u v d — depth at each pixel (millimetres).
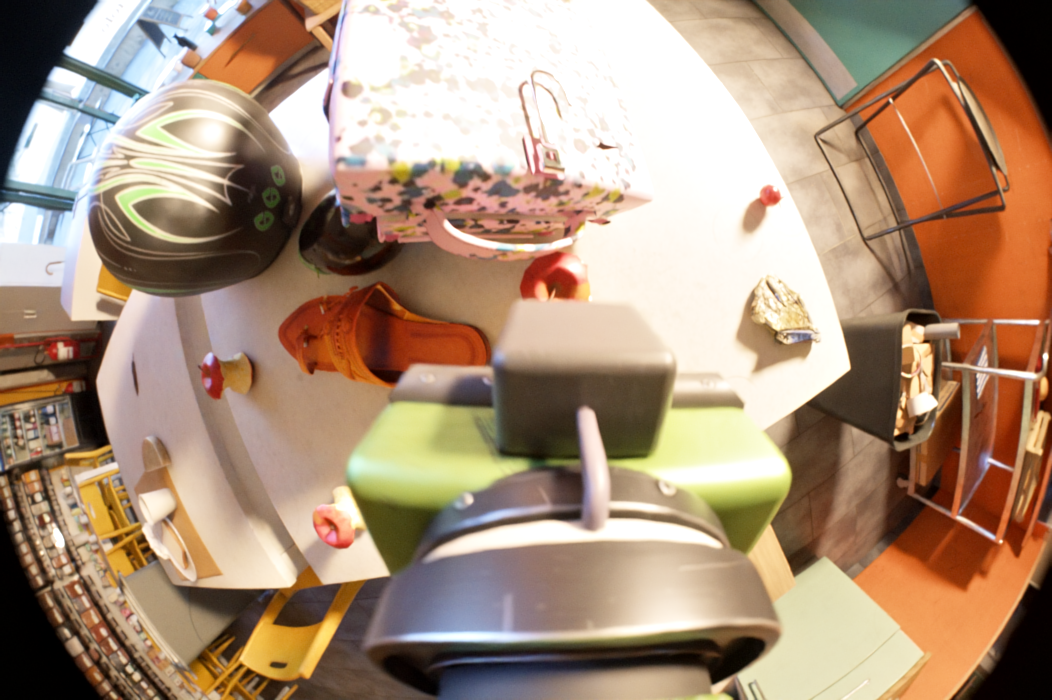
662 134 309
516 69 184
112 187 99
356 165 129
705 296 317
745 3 911
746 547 60
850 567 1045
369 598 1198
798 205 989
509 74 180
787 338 296
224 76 811
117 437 420
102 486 914
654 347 56
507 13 184
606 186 224
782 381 316
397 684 1248
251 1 591
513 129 179
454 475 57
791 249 307
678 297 319
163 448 383
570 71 215
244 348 356
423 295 335
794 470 1048
